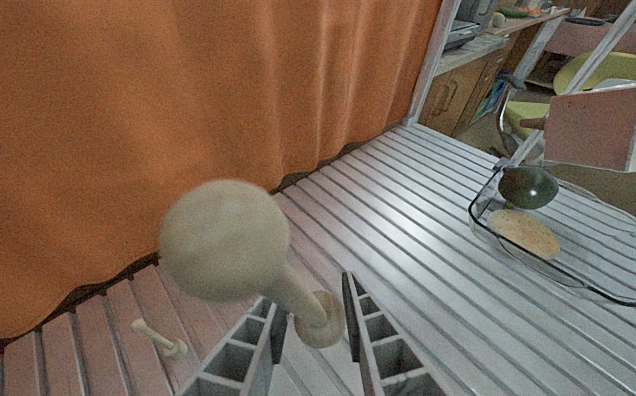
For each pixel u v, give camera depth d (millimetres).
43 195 260
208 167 391
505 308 356
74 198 284
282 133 472
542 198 428
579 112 202
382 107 624
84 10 206
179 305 354
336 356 306
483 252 434
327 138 558
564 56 3152
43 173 252
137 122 276
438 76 951
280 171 518
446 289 373
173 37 269
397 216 475
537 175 428
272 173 487
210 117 355
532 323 347
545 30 2035
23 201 250
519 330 335
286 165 535
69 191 277
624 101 171
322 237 434
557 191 429
